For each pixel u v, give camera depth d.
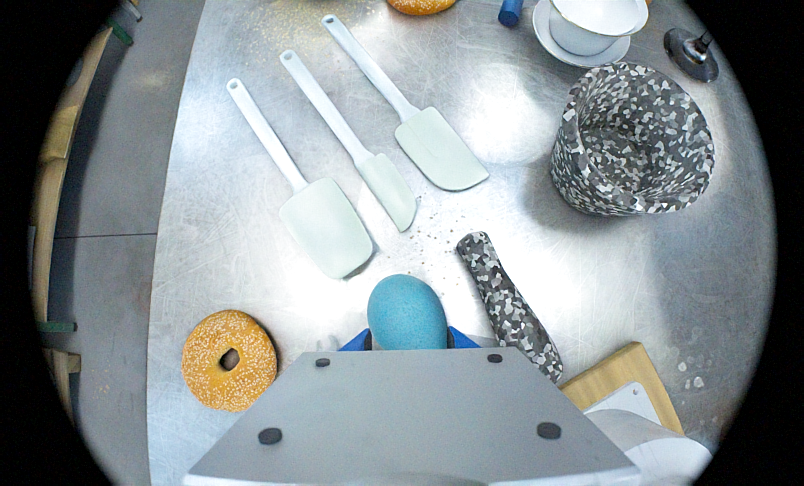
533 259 0.286
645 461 0.173
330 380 0.115
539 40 0.296
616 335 0.269
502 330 0.248
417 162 0.302
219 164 0.324
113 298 1.259
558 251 0.285
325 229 0.289
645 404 0.241
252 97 0.335
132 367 1.201
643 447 0.174
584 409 0.249
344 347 0.208
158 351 0.294
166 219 0.318
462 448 0.073
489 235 0.292
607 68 0.226
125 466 1.128
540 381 0.107
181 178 0.325
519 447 0.072
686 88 0.305
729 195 0.282
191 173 0.325
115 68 1.493
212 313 0.284
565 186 0.264
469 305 0.282
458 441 0.076
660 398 0.245
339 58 0.336
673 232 0.280
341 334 0.286
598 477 0.059
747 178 0.283
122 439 1.150
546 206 0.293
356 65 0.333
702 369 0.257
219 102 0.338
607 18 0.250
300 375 0.119
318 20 0.348
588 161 0.215
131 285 1.263
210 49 0.353
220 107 0.337
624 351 0.256
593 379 0.253
